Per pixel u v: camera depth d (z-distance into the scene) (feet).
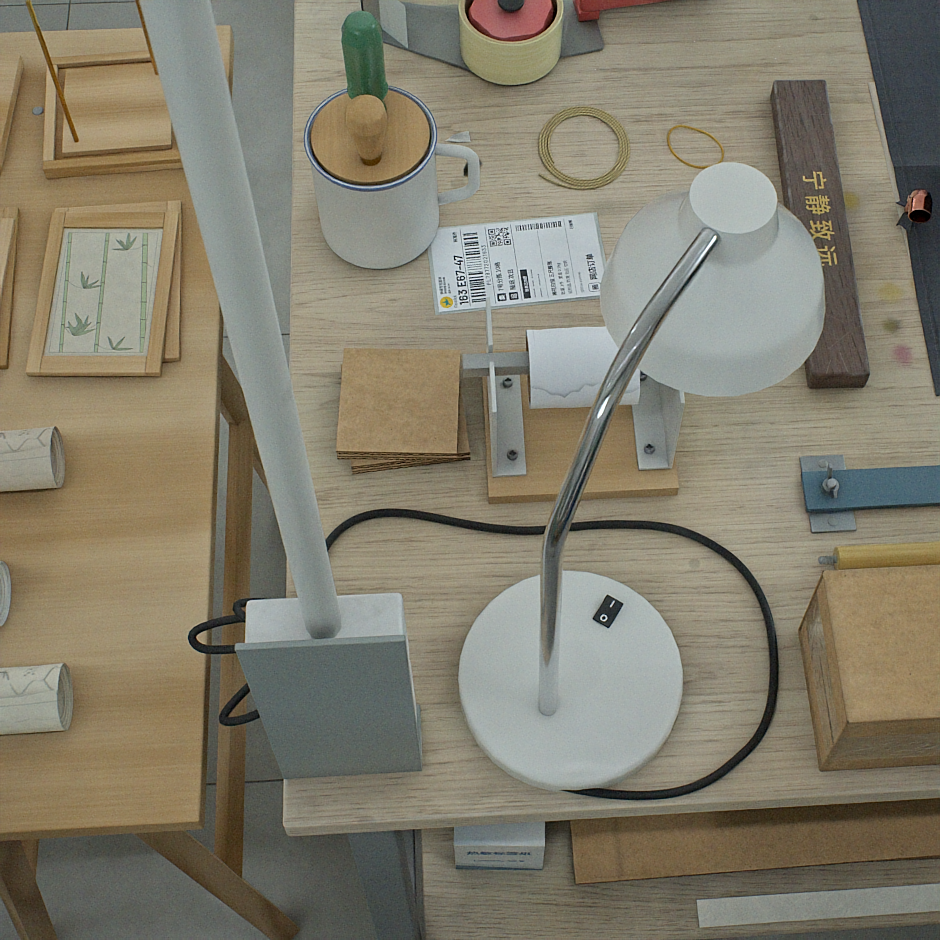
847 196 4.306
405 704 3.141
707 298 2.744
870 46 4.562
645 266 2.802
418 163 3.878
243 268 1.925
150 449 4.050
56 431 3.990
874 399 3.999
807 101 4.372
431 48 4.513
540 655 3.195
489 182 4.302
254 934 5.911
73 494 3.983
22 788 3.620
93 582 3.869
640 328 2.555
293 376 3.993
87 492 3.987
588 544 3.787
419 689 3.602
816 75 4.512
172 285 4.270
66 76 4.579
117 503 3.974
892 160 4.358
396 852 4.054
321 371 4.002
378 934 4.833
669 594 3.729
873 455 3.922
